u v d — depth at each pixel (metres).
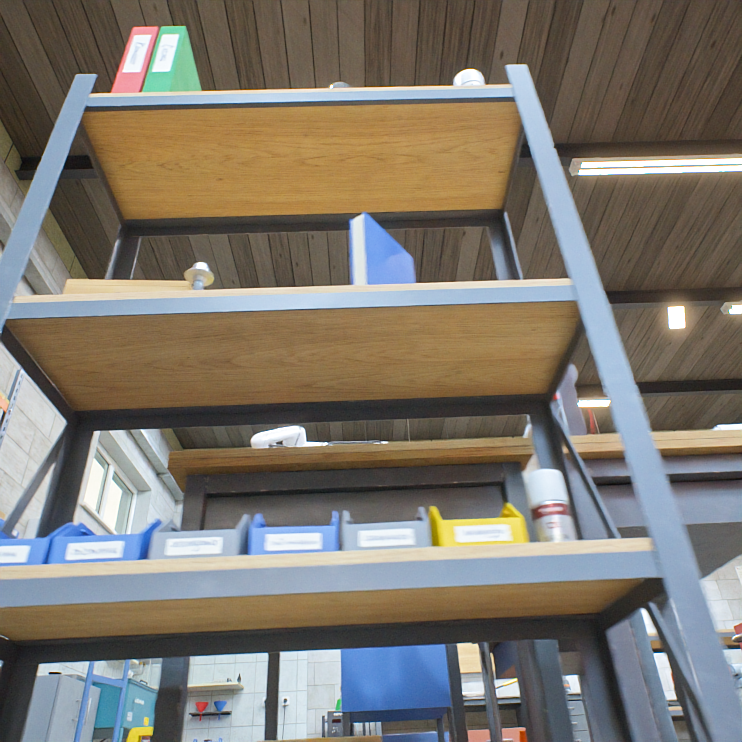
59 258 4.398
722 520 1.188
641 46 3.510
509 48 3.485
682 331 5.817
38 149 3.882
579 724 5.171
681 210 4.554
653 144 4.052
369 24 3.339
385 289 0.920
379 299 0.906
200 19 3.282
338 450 1.192
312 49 3.443
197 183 1.375
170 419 1.176
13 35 3.300
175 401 1.145
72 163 3.935
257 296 0.908
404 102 1.231
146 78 1.291
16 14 3.214
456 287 0.922
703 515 1.194
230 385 1.109
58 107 3.654
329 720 5.106
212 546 0.718
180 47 1.366
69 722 3.417
